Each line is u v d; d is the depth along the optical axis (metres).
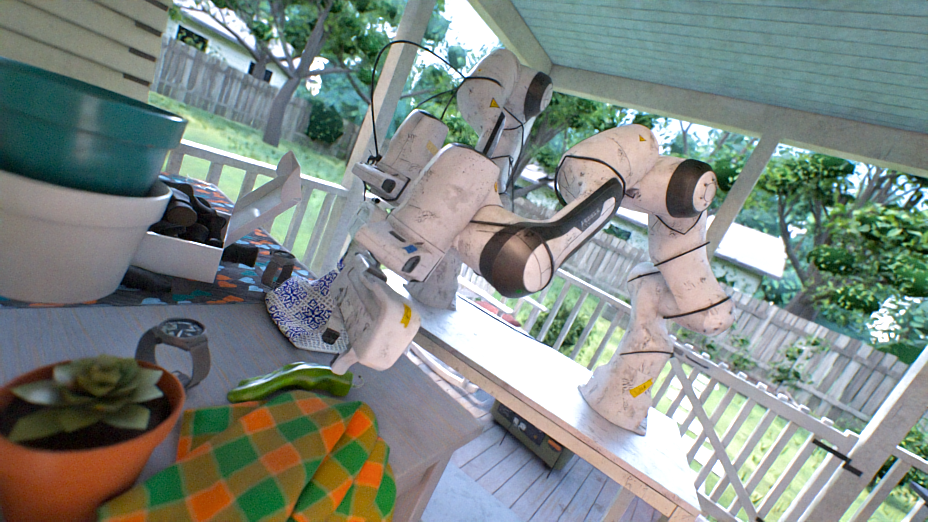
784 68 1.744
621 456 0.757
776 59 1.708
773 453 1.980
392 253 0.391
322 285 0.675
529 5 2.185
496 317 1.277
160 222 0.608
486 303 2.611
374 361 0.395
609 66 2.482
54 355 0.380
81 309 0.454
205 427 0.365
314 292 0.666
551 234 0.449
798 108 2.003
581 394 0.967
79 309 0.453
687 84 2.267
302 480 0.337
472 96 0.808
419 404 0.563
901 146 1.792
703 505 2.116
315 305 0.654
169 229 0.586
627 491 1.094
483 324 1.153
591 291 2.551
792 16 1.435
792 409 1.938
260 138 10.526
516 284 0.440
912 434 4.072
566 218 0.472
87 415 0.245
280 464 0.338
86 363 0.254
